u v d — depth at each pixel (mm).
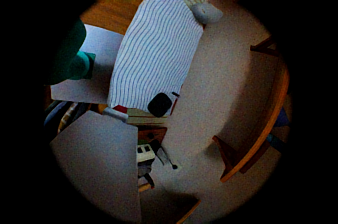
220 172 308
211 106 412
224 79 364
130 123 422
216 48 392
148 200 440
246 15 209
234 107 319
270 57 177
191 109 510
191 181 420
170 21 286
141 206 373
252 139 179
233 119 317
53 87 187
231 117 326
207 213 257
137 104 399
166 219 283
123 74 301
